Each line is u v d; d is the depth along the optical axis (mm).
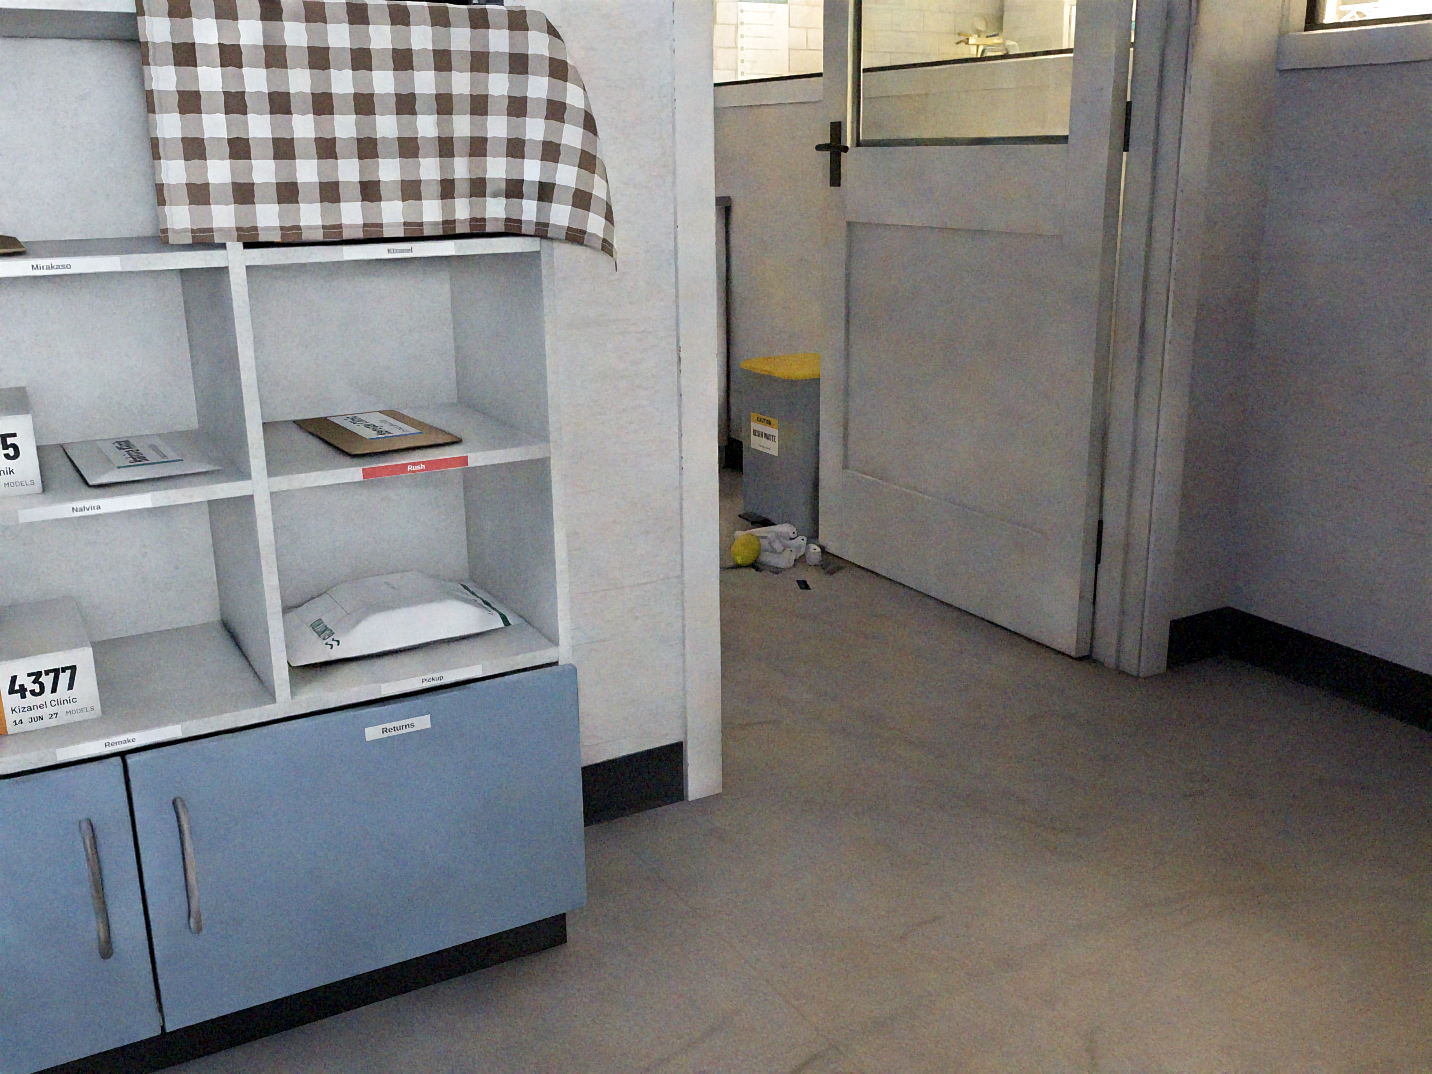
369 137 1383
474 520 1846
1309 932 1809
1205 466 2644
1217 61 2410
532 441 1580
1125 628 2695
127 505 1354
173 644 1660
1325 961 1744
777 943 1799
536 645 1642
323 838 1520
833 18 3164
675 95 1896
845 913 1867
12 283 1539
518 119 1457
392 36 1370
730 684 2674
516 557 1722
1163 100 2423
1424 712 2420
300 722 1481
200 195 1317
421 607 1632
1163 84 2418
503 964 1759
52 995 1410
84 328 1587
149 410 1643
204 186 1316
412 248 1436
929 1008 1659
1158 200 2466
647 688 2117
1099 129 2505
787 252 4017
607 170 1884
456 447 1553
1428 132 2265
